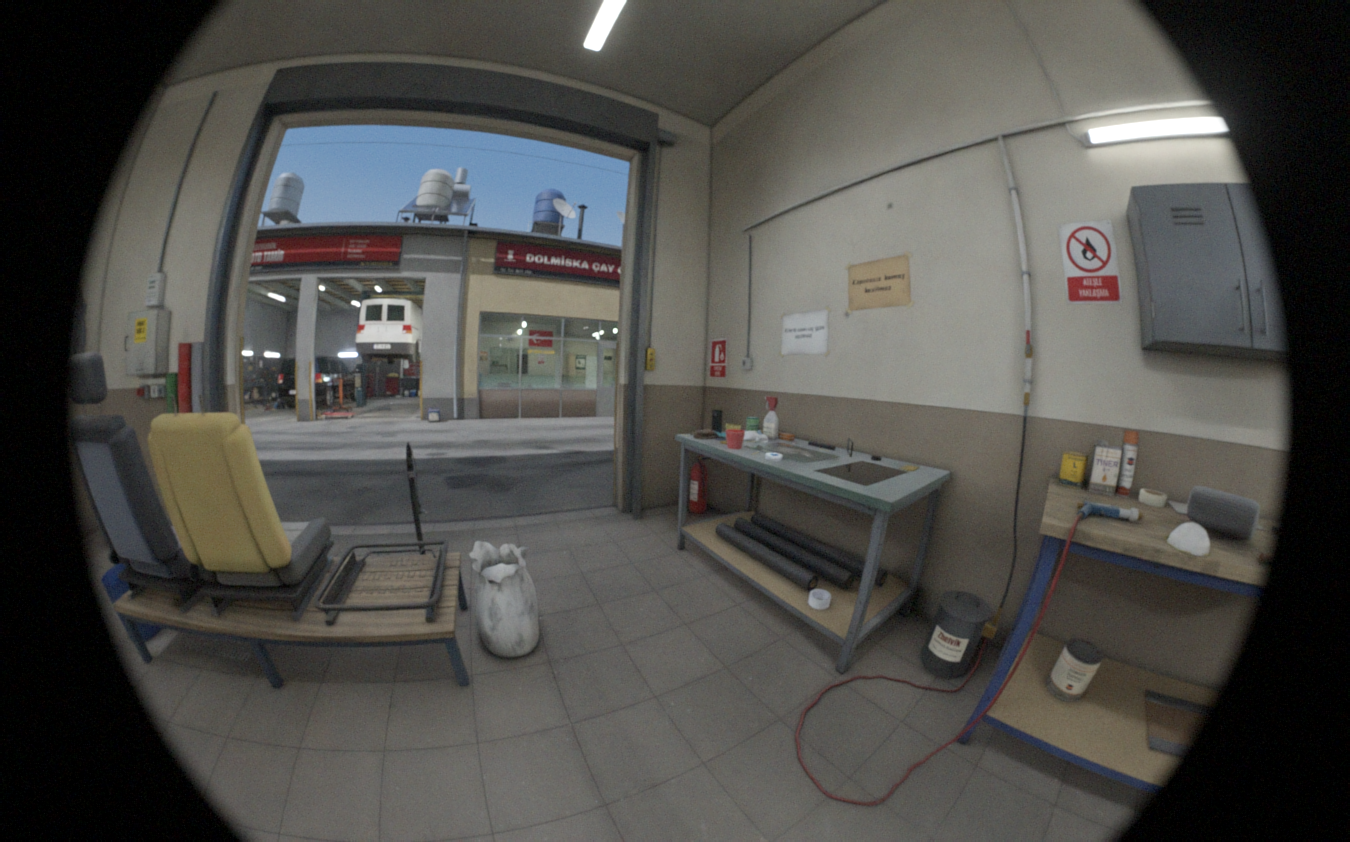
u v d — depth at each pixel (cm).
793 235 218.0
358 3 77.8
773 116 220.5
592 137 237.0
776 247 233.1
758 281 251.8
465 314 740.2
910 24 107.0
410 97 147.0
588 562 201.4
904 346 155.9
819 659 120.2
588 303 898.7
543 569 186.9
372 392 1258.1
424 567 121.7
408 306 780.0
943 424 138.3
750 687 108.0
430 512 239.6
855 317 181.3
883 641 125.1
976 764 51.7
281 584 66.2
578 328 1321.1
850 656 109.3
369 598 91.1
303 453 326.8
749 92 237.1
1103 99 42.3
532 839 43.3
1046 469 94.4
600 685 106.6
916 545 146.8
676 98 252.1
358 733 54.6
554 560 199.1
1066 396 87.5
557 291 852.2
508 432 634.7
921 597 140.1
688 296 301.1
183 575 36.8
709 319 309.8
